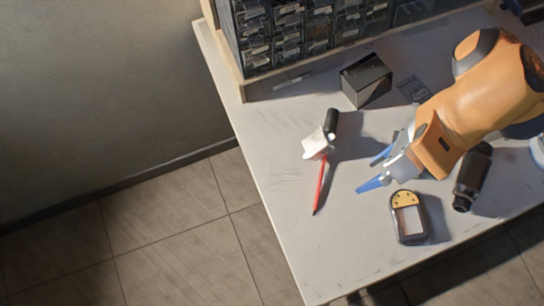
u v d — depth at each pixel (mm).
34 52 1149
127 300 1694
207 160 1913
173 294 1696
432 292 1636
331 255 969
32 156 1498
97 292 1712
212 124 1748
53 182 1671
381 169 1041
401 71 1144
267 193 1035
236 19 880
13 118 1316
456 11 1109
